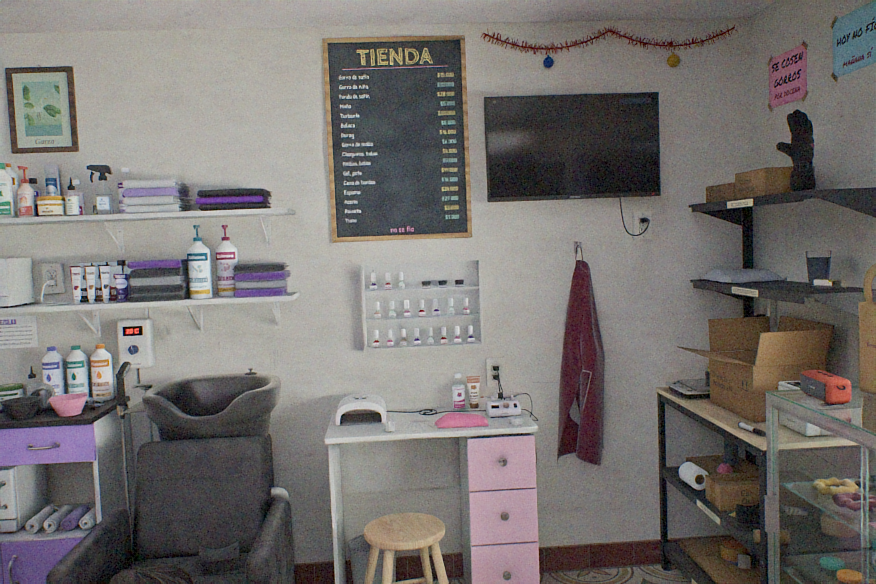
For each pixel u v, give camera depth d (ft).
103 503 9.164
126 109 10.031
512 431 9.207
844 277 8.585
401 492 10.596
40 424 8.856
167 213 9.381
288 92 10.159
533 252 10.514
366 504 10.573
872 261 8.077
